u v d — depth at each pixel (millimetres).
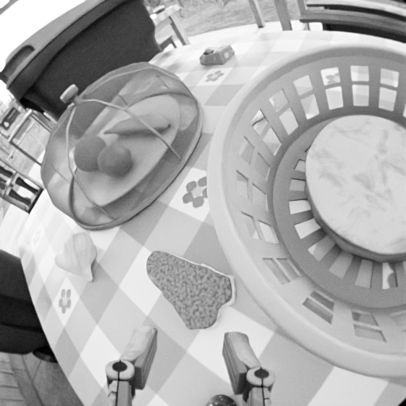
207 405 124
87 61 712
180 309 184
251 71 341
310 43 316
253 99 186
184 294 190
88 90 296
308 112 241
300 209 191
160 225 260
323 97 200
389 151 137
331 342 70
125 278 245
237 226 134
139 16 752
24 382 995
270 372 65
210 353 162
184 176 282
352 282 138
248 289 101
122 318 218
